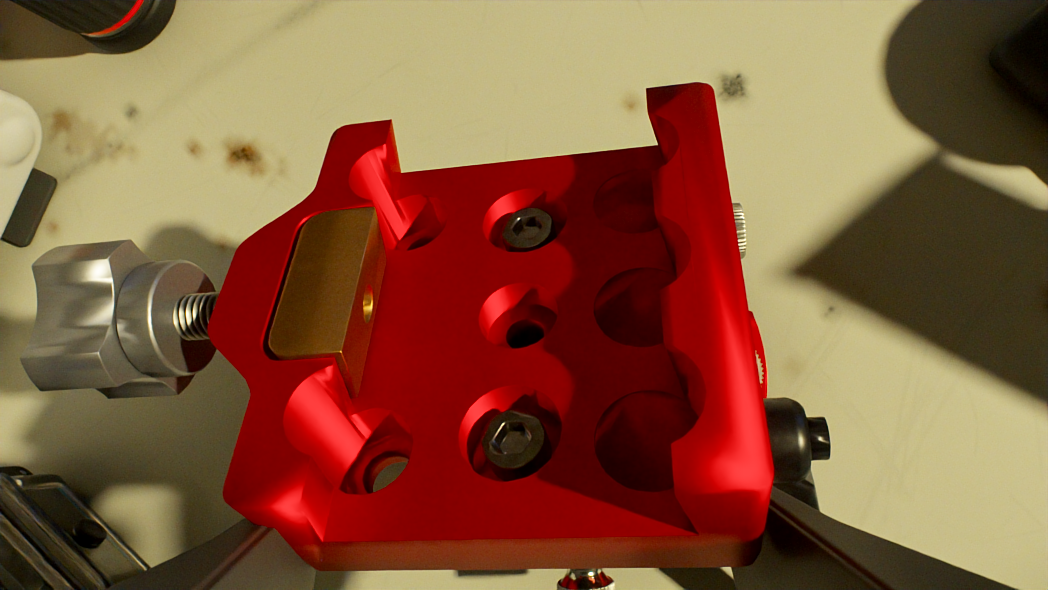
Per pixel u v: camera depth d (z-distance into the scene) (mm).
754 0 208
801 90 204
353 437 120
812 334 199
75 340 118
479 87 221
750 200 204
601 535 98
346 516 107
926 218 195
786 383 199
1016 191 192
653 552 102
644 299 120
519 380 115
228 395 228
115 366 119
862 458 194
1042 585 184
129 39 236
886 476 193
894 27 200
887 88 199
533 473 105
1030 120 192
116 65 244
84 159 244
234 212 232
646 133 211
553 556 105
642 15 213
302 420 108
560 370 115
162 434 232
